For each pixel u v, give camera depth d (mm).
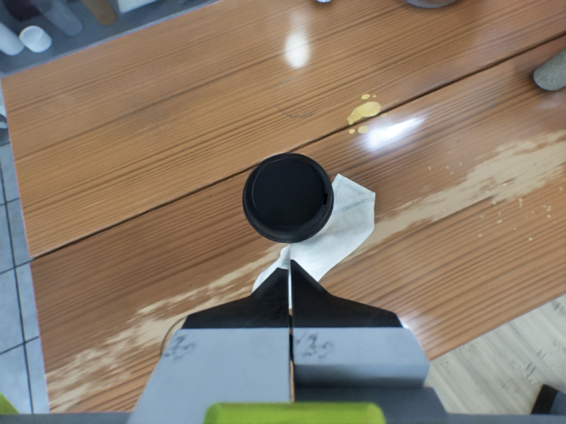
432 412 59
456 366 265
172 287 236
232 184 262
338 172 261
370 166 261
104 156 277
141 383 216
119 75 306
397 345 65
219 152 273
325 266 187
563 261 229
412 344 65
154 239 250
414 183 254
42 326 232
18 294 1172
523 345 268
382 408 59
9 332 1130
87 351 225
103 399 214
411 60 295
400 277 231
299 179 148
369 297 227
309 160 149
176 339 69
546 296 222
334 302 86
